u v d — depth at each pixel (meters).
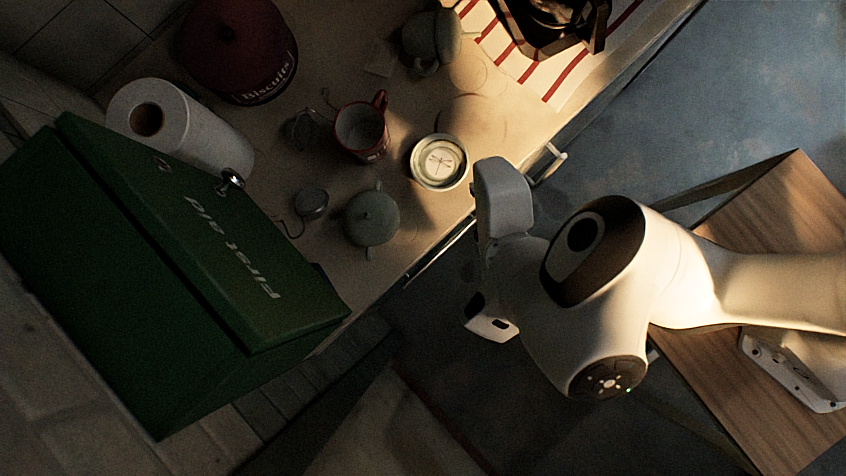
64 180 0.414
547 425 1.669
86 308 0.404
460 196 0.865
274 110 0.896
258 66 0.821
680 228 0.473
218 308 0.399
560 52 0.859
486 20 0.889
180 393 0.394
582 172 1.737
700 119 1.733
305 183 0.881
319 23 0.906
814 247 0.827
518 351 1.695
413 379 1.705
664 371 1.665
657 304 0.463
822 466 1.614
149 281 0.403
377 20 0.901
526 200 0.581
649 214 0.447
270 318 0.440
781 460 0.801
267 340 0.400
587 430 1.661
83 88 0.887
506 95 0.876
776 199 0.837
